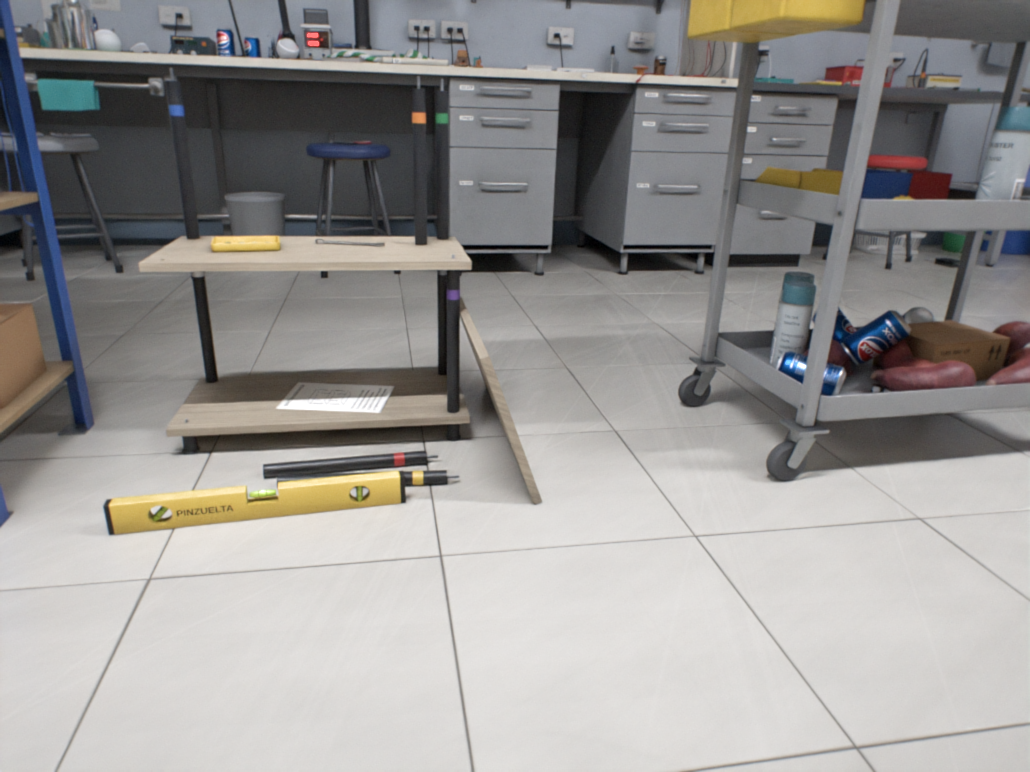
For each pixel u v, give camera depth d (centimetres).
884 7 100.6
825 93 296.4
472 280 280.1
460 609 92.2
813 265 332.6
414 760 70.4
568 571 100.7
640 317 233.9
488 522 112.3
